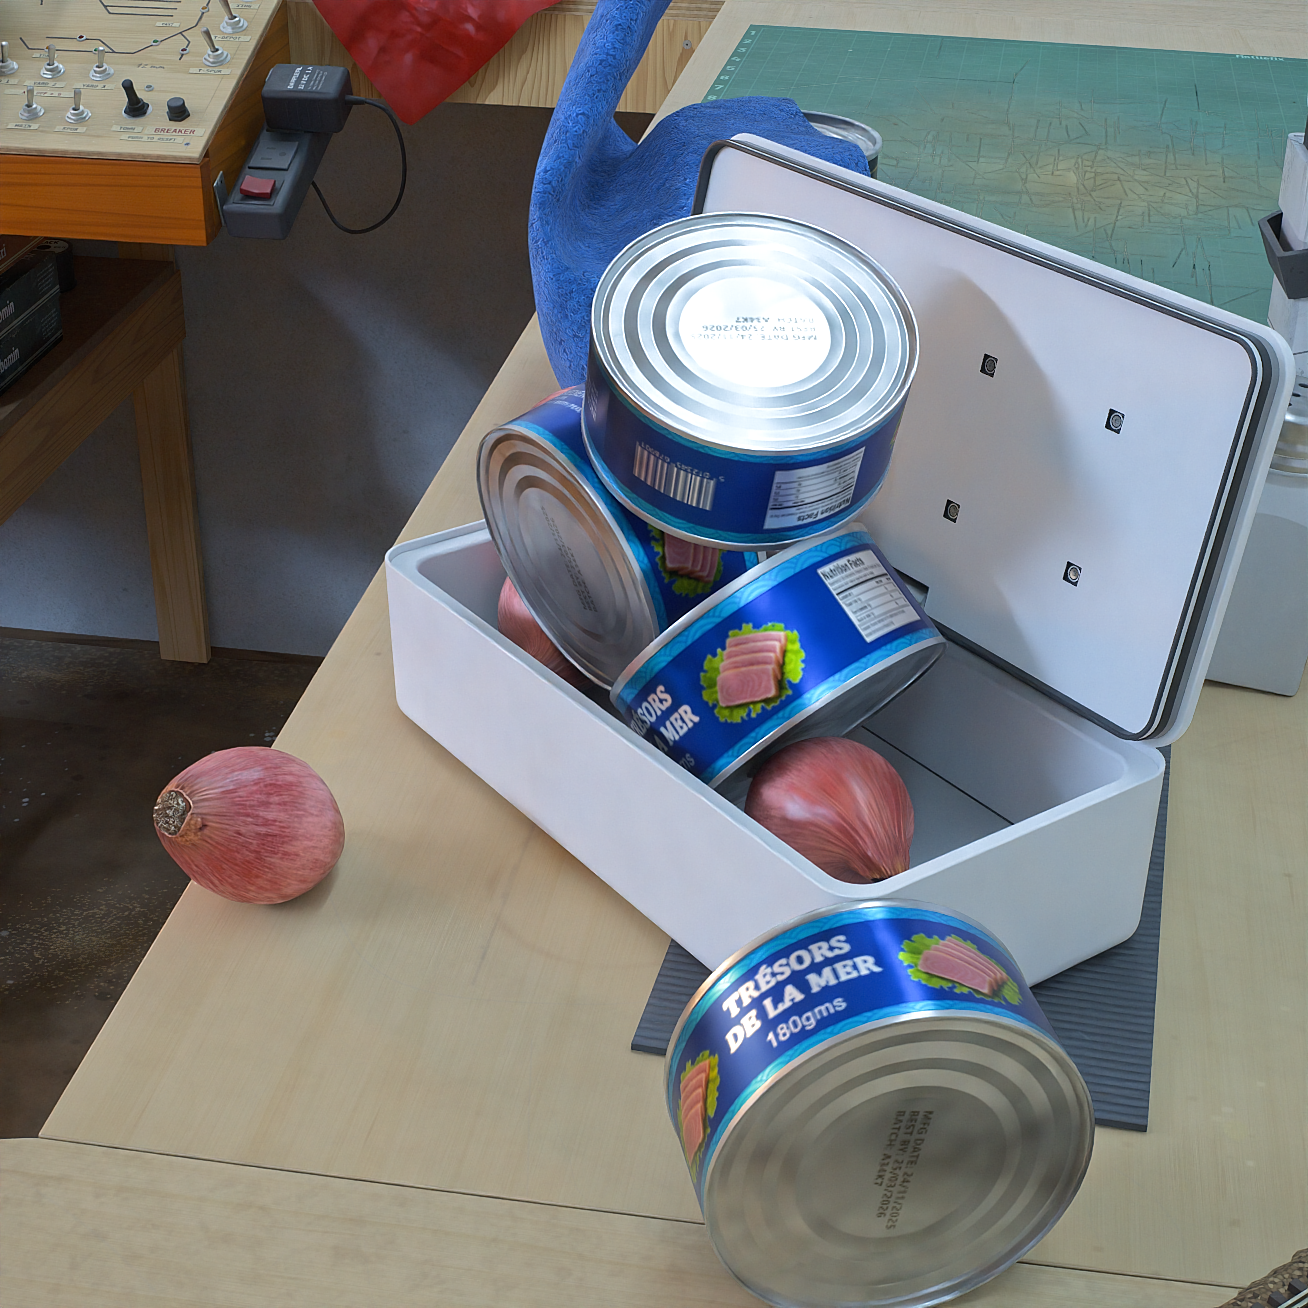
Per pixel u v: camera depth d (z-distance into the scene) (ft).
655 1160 1.714
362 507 9.012
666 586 1.929
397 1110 1.761
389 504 8.984
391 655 2.420
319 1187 1.682
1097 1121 1.749
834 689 1.834
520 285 8.436
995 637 1.979
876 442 1.831
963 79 4.657
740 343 1.847
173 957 1.935
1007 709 1.997
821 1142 1.475
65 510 9.252
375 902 2.012
